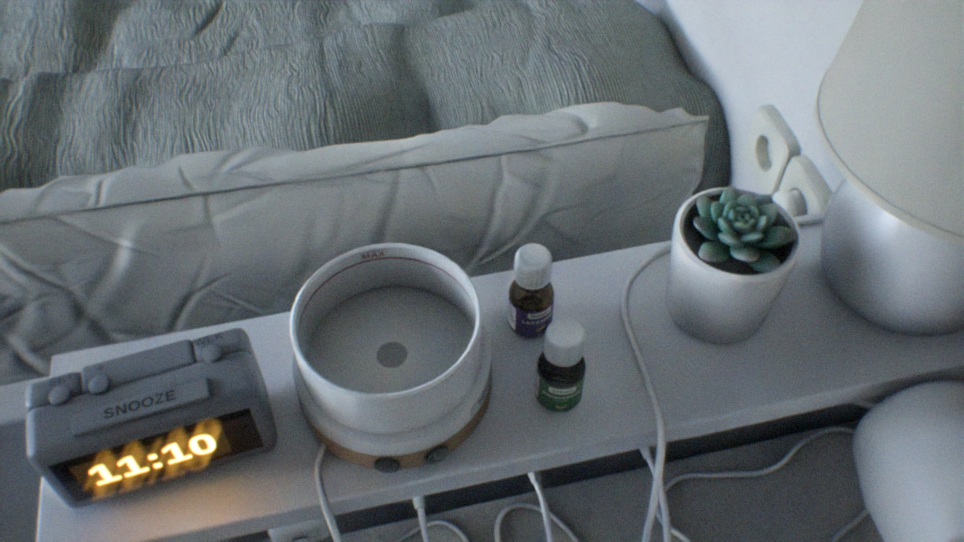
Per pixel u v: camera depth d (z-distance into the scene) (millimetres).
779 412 551
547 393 524
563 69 1090
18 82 1138
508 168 625
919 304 529
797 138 967
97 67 1310
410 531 740
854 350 566
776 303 590
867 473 548
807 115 938
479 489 788
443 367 518
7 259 585
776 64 982
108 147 1060
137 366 485
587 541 738
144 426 464
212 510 502
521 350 569
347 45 1176
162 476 500
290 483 512
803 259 614
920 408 533
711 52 1137
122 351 571
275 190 610
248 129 1046
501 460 520
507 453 523
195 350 492
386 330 535
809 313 585
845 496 761
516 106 1081
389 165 622
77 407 469
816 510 754
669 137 640
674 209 696
